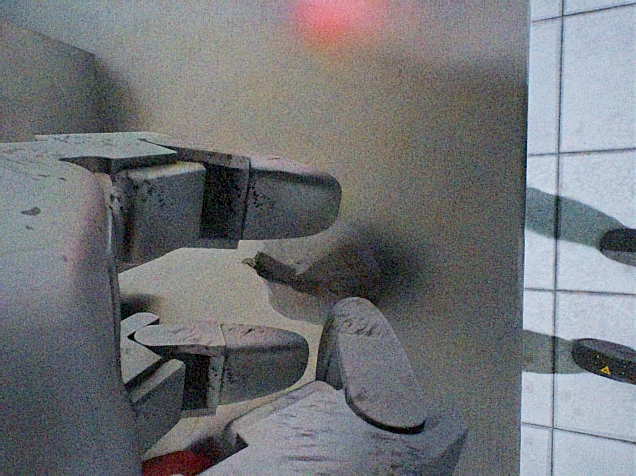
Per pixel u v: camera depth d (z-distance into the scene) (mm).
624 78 941
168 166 101
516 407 199
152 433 120
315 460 64
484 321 205
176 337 134
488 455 203
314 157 243
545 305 994
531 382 1003
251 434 66
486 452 204
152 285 291
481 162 207
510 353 200
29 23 348
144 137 115
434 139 216
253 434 66
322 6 243
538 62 1010
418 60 220
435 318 214
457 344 210
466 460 207
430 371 215
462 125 211
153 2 295
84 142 97
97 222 62
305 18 247
